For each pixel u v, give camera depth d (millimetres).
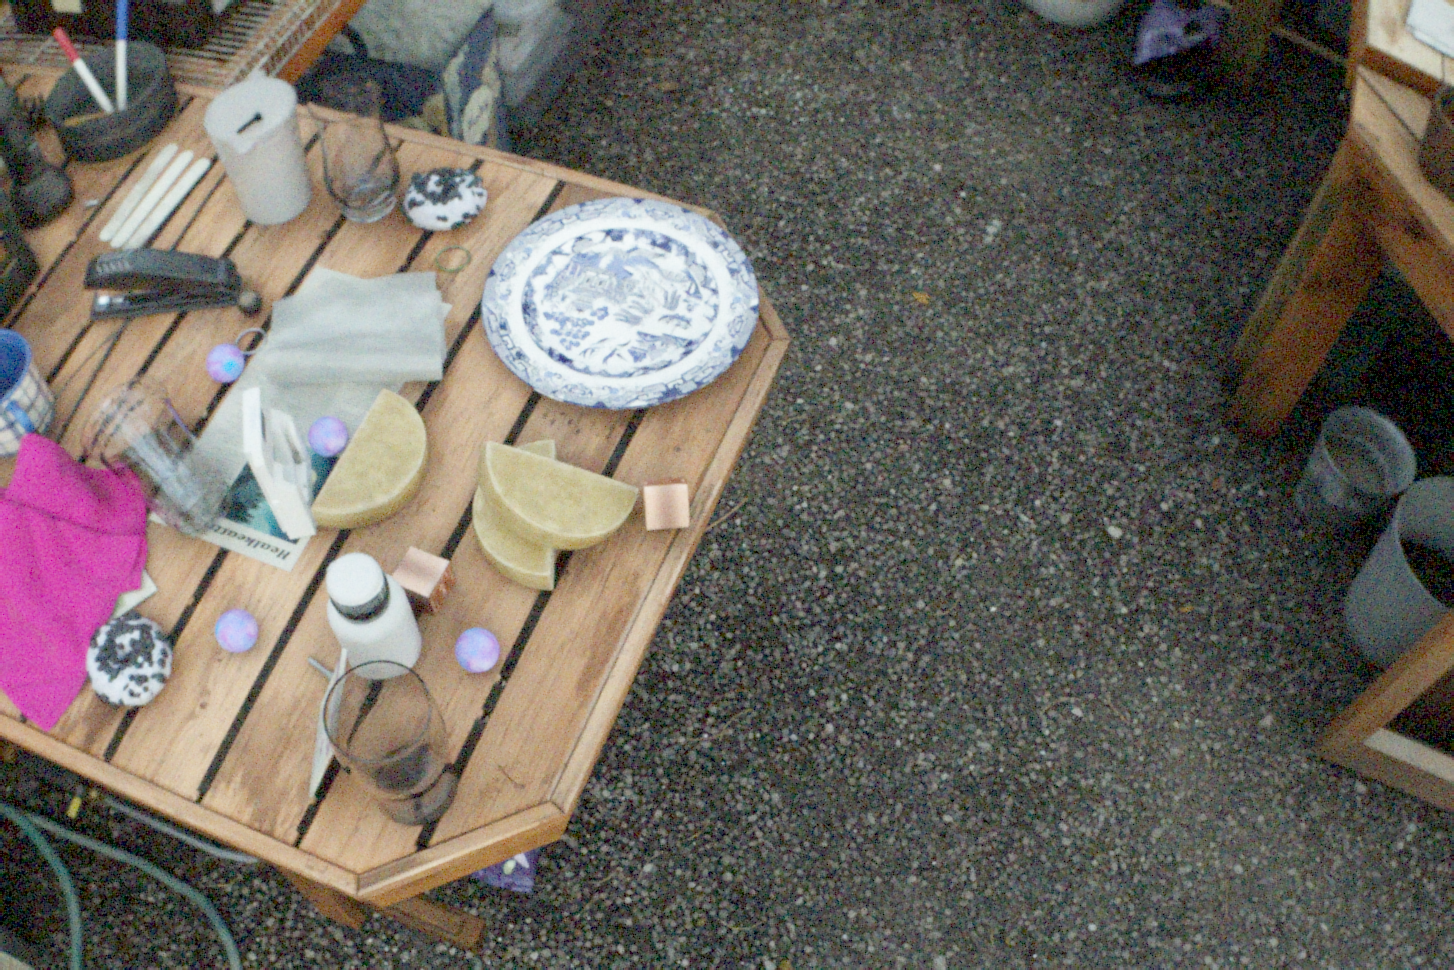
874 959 1857
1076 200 2364
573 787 1071
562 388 1180
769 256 2270
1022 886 1900
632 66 2448
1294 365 1985
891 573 2065
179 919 1834
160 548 1133
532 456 1099
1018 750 1971
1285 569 2102
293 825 1051
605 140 2362
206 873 1864
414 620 1077
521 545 1112
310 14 1434
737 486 2104
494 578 1133
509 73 2204
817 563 2066
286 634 1109
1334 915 1901
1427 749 1876
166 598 1117
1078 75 2497
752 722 1975
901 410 2169
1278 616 2066
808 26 2500
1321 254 1760
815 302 2244
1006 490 2126
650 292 1235
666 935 1857
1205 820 1945
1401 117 1473
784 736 1967
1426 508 1922
